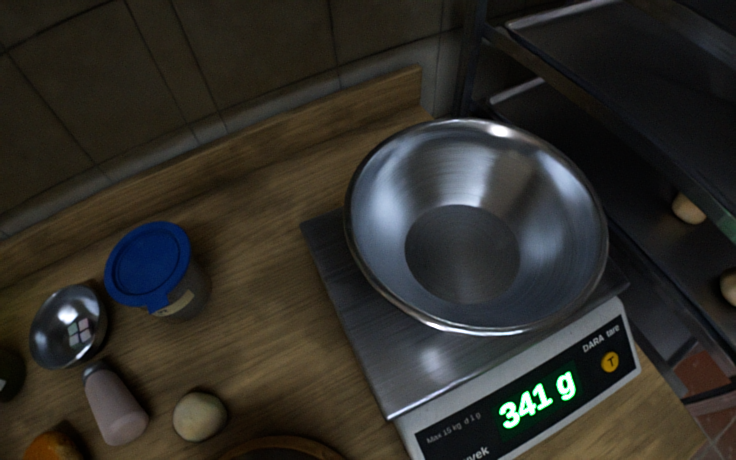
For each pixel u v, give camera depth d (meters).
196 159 0.556
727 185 0.369
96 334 0.433
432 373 0.333
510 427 0.340
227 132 0.575
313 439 0.398
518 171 0.394
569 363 0.354
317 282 0.506
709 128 0.421
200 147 0.559
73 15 0.351
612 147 0.609
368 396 0.420
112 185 0.534
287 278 0.513
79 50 0.382
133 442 0.403
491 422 0.338
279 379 0.438
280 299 0.497
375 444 0.391
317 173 0.616
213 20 0.437
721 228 0.340
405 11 0.552
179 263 0.422
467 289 0.371
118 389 0.404
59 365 0.436
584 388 0.355
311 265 0.522
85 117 0.444
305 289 0.502
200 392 0.416
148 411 0.424
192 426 0.378
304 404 0.420
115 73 0.424
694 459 0.980
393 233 0.397
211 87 0.505
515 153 0.391
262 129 0.573
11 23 0.320
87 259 0.559
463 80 0.631
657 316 0.726
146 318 0.495
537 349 0.354
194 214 0.590
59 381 0.449
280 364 0.448
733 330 0.414
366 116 0.655
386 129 0.661
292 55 0.526
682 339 0.690
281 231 0.557
